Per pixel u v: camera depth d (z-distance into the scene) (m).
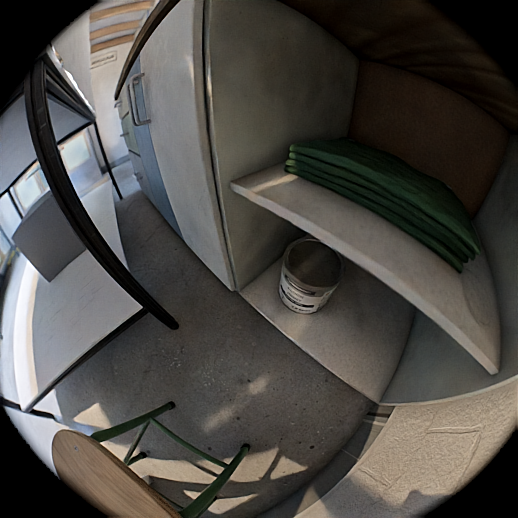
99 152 1.713
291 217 0.236
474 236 0.136
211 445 0.308
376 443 0.211
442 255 0.176
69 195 0.145
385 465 0.119
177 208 0.496
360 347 0.436
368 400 0.400
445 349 0.220
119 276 0.307
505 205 0.126
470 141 0.188
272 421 0.381
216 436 0.334
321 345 0.448
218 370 0.489
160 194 0.596
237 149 0.259
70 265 0.453
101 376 0.376
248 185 0.278
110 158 1.952
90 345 0.282
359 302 0.537
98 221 0.652
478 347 0.084
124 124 0.583
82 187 1.606
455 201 0.208
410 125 0.329
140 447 0.234
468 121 0.154
